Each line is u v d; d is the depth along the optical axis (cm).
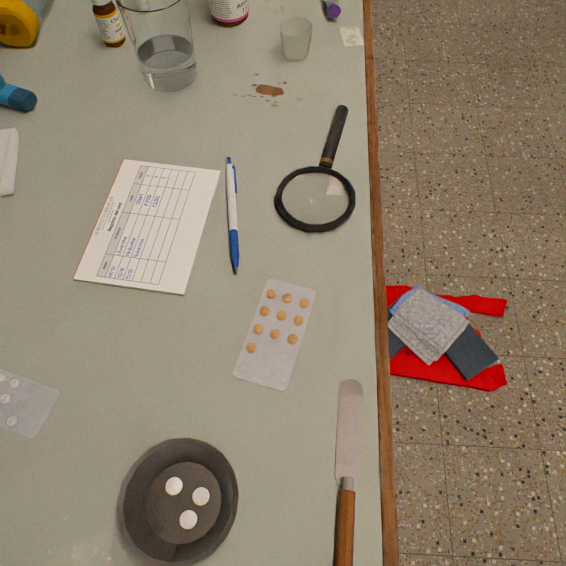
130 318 43.5
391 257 151.5
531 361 135.5
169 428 38.9
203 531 35.4
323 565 34.4
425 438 125.5
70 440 38.5
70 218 48.7
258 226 48.3
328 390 40.4
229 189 49.5
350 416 39.3
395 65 194.7
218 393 40.3
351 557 33.8
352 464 37.6
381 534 35.4
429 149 173.1
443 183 165.7
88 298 44.5
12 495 36.5
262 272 45.8
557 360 135.6
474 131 177.4
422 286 146.7
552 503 118.2
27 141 53.7
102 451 38.1
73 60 60.3
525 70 193.6
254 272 45.8
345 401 39.9
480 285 146.9
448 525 115.9
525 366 134.8
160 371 41.2
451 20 209.0
